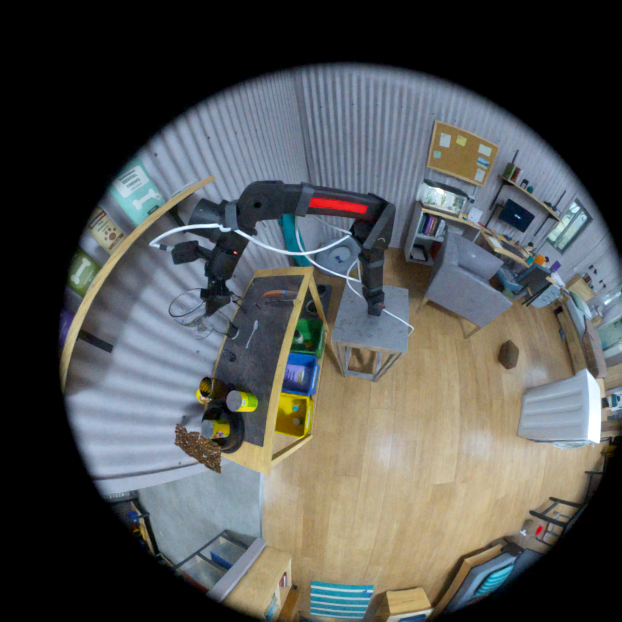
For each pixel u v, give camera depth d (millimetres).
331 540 780
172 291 357
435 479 986
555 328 1497
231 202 145
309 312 1596
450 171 833
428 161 810
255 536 736
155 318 298
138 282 207
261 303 725
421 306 1471
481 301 982
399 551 680
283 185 144
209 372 600
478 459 1000
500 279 1277
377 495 974
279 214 185
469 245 1085
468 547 542
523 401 1121
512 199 766
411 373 1369
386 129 590
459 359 1395
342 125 589
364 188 1297
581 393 400
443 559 532
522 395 1169
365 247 299
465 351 1424
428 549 644
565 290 1147
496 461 952
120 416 148
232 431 456
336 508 934
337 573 567
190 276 416
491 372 1319
